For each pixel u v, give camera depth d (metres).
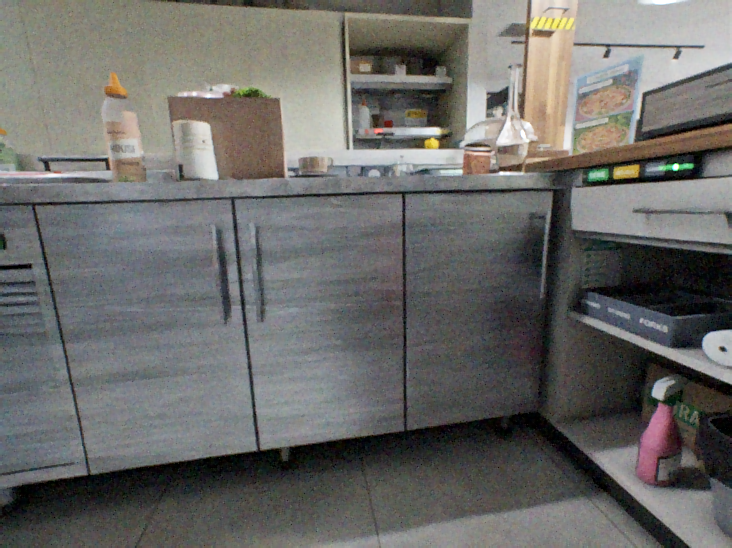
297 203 0.858
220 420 0.928
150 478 1.059
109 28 2.023
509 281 0.994
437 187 0.886
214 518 0.915
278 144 0.966
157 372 0.877
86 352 0.841
